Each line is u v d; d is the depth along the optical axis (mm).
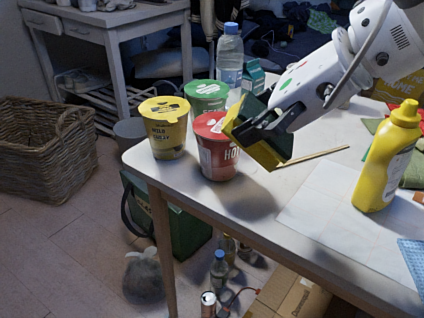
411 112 462
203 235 1346
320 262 472
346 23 3415
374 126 779
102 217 1510
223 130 443
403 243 493
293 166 656
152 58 2240
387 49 300
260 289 1228
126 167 662
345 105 851
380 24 275
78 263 1308
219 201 571
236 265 1311
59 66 2177
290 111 362
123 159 666
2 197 1607
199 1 1775
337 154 692
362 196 535
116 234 1430
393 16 289
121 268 1292
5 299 1180
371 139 742
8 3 1804
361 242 501
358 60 284
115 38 1543
